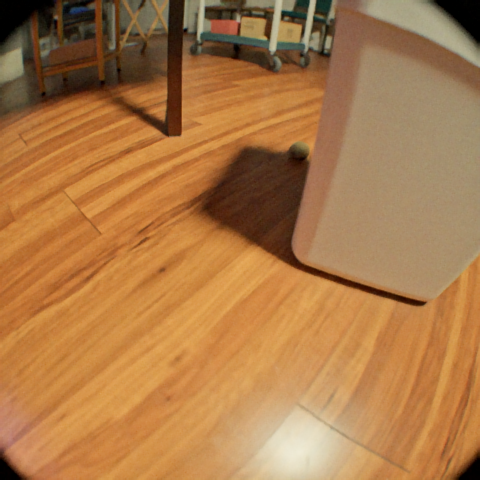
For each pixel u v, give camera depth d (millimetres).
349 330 353
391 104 201
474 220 241
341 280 410
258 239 451
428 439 240
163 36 2896
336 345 337
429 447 231
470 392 278
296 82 1209
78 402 252
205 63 1381
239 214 486
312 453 242
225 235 450
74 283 360
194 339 330
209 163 590
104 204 478
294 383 301
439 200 246
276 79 1203
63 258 387
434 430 247
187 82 1048
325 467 230
